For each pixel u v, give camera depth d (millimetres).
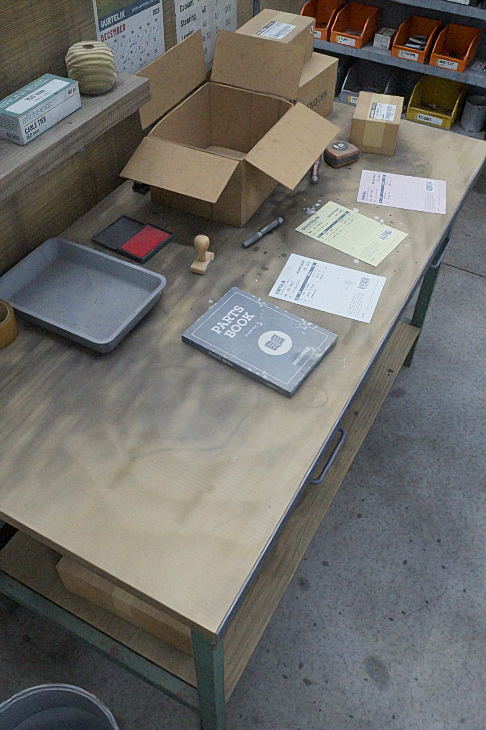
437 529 1918
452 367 2361
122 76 1282
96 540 943
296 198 1552
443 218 1510
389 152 1690
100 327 1236
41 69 1214
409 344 2155
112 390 1136
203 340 1198
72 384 1143
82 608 1536
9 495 990
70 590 1553
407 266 1386
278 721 1560
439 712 1579
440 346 2432
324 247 1425
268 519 973
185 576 910
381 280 1351
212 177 1327
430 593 1785
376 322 1267
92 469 1025
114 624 1512
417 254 1415
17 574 1589
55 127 1138
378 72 3132
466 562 1849
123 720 1553
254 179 1436
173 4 1499
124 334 1211
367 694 1605
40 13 1161
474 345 2440
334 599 1768
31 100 1099
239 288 1326
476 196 3126
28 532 974
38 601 1548
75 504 983
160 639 1491
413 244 1439
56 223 1420
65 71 1271
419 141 1752
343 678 1630
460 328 2500
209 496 997
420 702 1594
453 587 1798
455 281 2690
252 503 991
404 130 1791
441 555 1862
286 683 1619
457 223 2970
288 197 1554
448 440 2139
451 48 2900
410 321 2235
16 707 1264
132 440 1065
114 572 911
